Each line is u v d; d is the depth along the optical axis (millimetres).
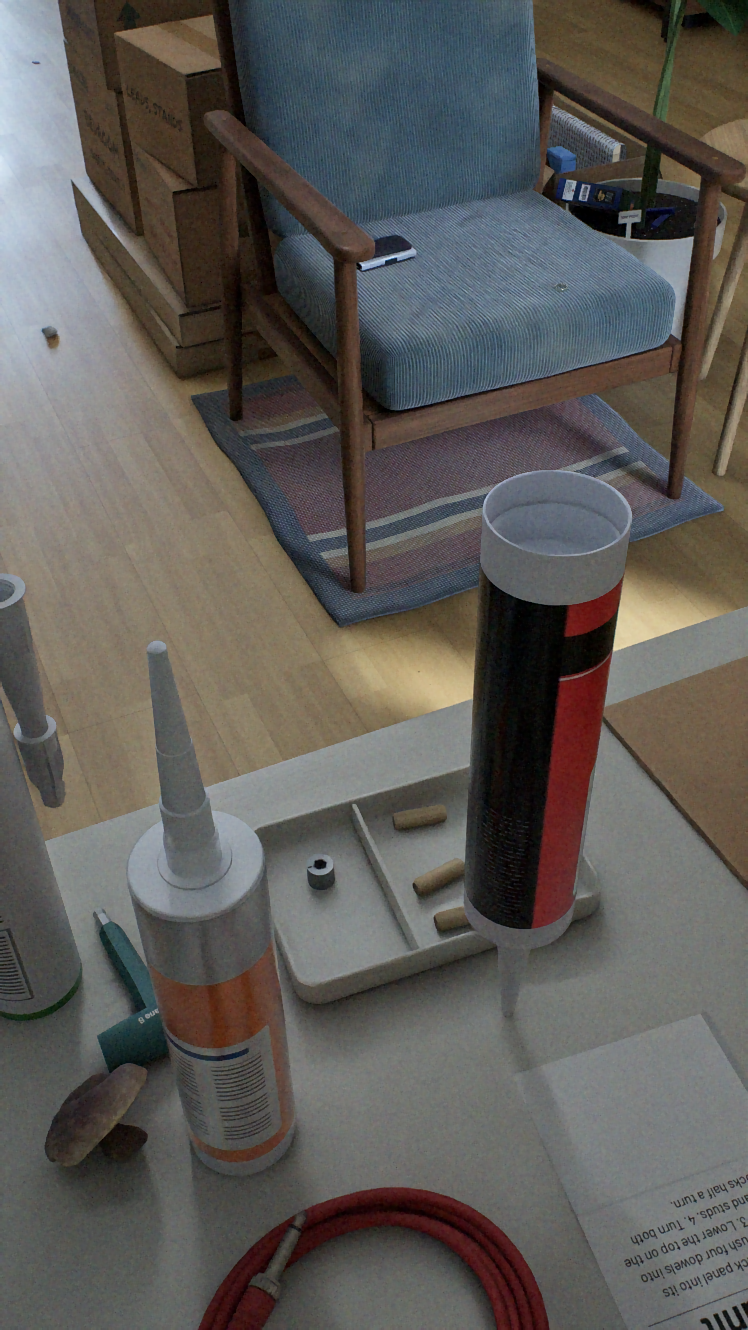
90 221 2867
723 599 1955
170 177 2318
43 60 4068
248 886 436
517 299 1834
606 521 429
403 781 733
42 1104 584
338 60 1915
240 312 2184
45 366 2543
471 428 2331
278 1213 544
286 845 692
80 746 1735
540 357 1829
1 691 1821
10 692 521
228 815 461
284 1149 562
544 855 496
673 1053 599
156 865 444
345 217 1648
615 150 2673
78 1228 541
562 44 4118
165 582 2007
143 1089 589
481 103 2030
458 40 1977
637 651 816
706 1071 591
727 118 3572
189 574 2022
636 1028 609
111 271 2817
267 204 1992
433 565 2015
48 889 577
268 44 1863
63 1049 605
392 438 1836
